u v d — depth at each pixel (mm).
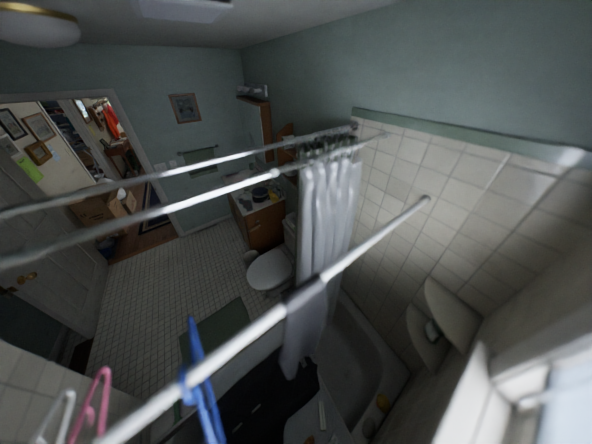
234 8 710
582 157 441
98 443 272
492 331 577
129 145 4421
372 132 916
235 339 375
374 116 877
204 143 2276
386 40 745
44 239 1531
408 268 971
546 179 499
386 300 1191
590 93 416
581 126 437
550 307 403
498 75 522
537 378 342
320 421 980
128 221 380
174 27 997
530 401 296
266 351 1271
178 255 2401
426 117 704
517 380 370
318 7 719
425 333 890
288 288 1997
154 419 1081
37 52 1342
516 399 382
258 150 709
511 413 382
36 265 1387
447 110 644
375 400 1088
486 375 429
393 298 1132
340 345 1531
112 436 278
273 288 1695
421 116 718
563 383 284
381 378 1172
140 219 390
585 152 436
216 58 1970
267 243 2353
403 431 669
